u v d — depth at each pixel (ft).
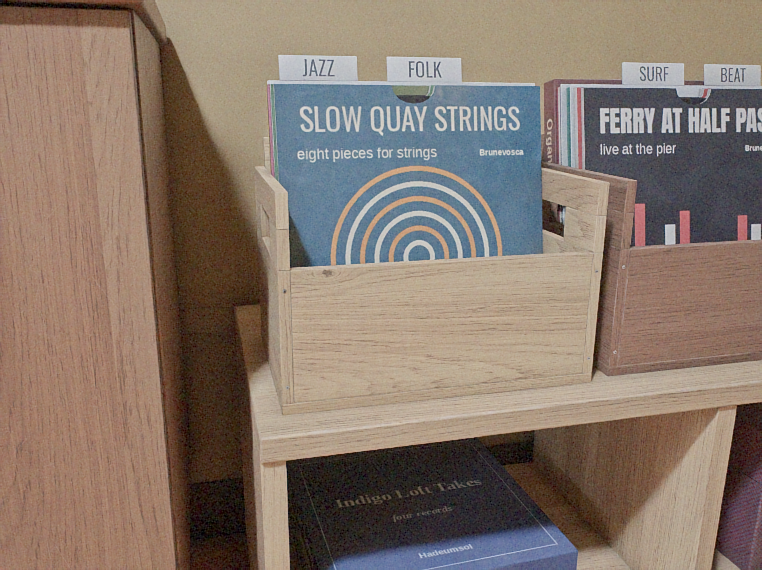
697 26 3.730
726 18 3.761
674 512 2.886
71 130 1.690
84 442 1.903
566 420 2.413
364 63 3.341
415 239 2.623
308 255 2.527
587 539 3.434
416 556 2.804
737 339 2.728
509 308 2.396
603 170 2.821
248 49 3.193
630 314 2.569
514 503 3.169
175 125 3.200
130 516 1.994
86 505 1.952
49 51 1.634
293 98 2.467
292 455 2.182
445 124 2.614
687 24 3.713
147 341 1.873
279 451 2.167
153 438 1.949
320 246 2.535
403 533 2.949
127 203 1.767
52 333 1.805
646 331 2.607
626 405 2.462
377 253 2.591
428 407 2.355
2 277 1.739
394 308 2.288
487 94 2.646
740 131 2.970
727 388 2.558
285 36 3.219
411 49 3.380
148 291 1.839
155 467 1.974
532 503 3.170
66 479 1.917
